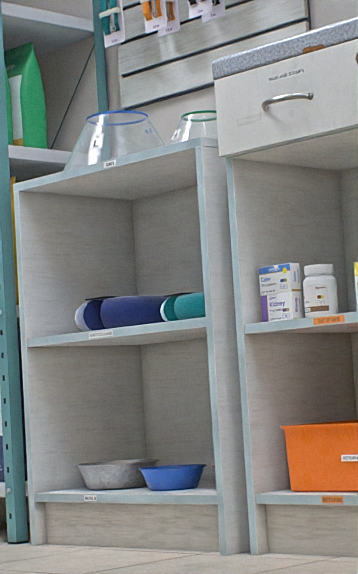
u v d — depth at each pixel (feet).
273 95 8.021
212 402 8.324
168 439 10.178
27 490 9.806
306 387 8.595
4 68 10.062
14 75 10.540
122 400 10.228
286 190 8.663
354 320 7.649
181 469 8.899
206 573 7.421
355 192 8.963
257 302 8.357
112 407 10.151
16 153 10.065
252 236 8.389
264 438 8.271
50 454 9.693
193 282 10.023
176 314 8.807
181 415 10.085
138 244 10.457
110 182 9.618
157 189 10.064
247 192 8.401
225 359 8.381
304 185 8.795
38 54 11.330
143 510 8.888
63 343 9.438
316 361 8.691
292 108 7.913
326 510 7.879
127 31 10.585
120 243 10.384
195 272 10.010
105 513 9.153
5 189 9.946
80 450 9.891
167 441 10.186
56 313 9.870
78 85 11.091
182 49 10.144
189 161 8.964
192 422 10.001
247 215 8.378
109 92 10.816
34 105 10.507
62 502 9.477
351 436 7.787
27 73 10.494
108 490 9.355
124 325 9.257
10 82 10.553
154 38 10.364
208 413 9.886
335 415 8.767
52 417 9.742
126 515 9.004
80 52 11.081
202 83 9.987
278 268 8.196
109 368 10.171
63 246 9.984
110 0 10.291
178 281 10.136
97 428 10.026
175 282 10.158
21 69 10.508
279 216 8.588
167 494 8.606
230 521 8.260
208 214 8.412
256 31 9.614
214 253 8.413
